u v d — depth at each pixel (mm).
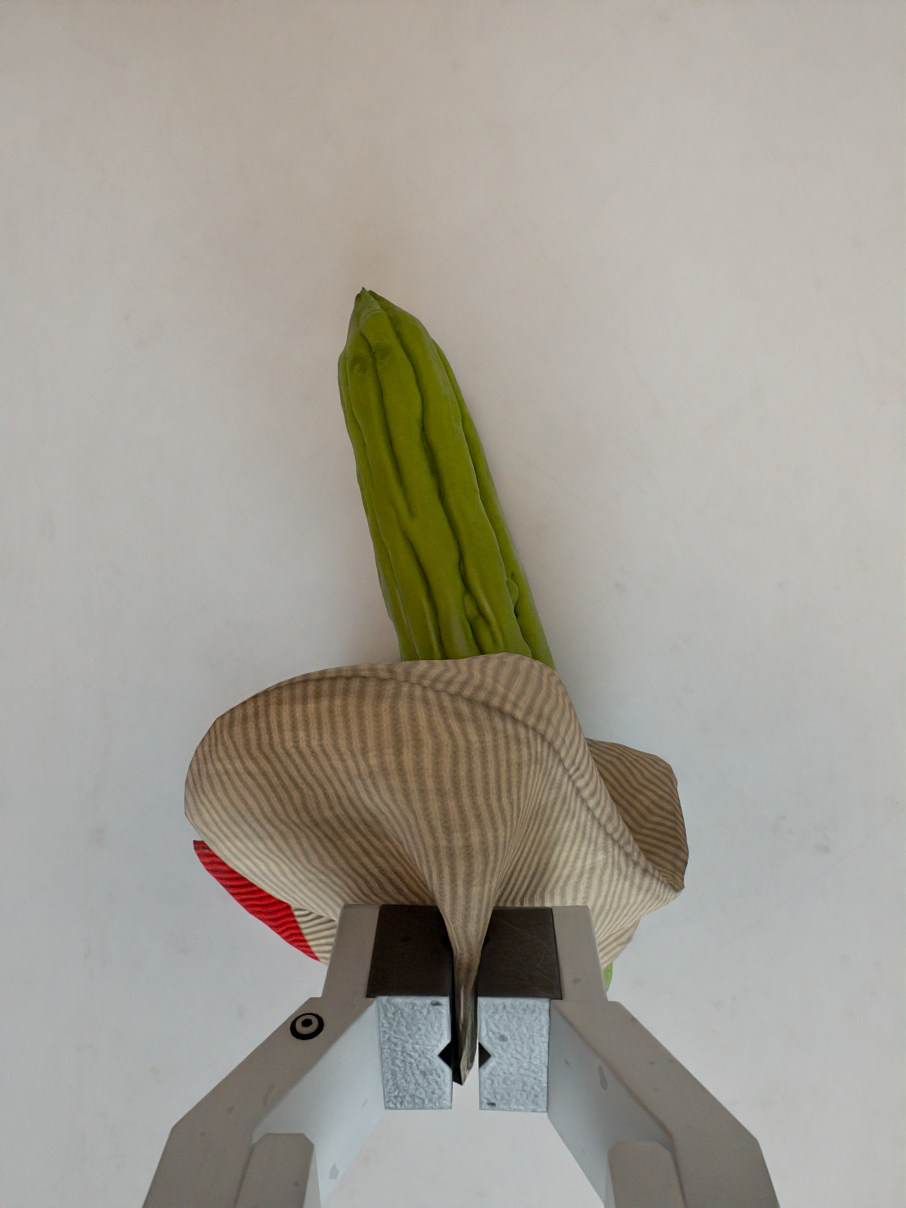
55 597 234
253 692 231
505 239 234
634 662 227
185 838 229
